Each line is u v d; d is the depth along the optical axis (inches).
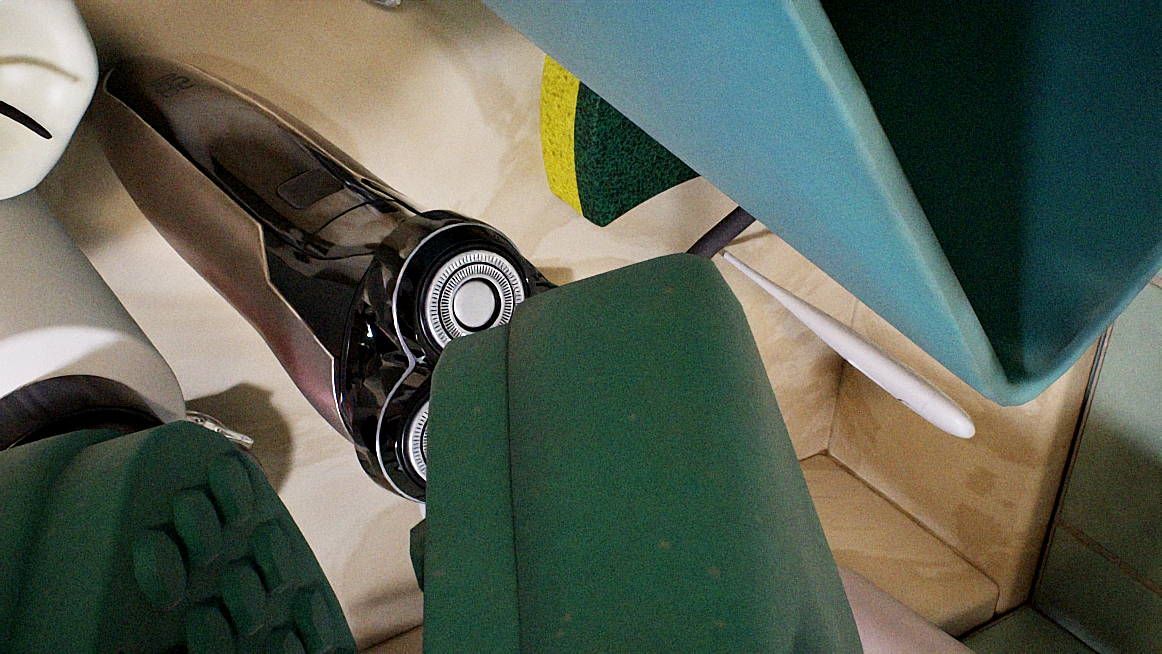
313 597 3.25
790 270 27.91
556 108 22.84
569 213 24.40
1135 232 11.29
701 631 2.16
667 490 2.33
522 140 23.25
